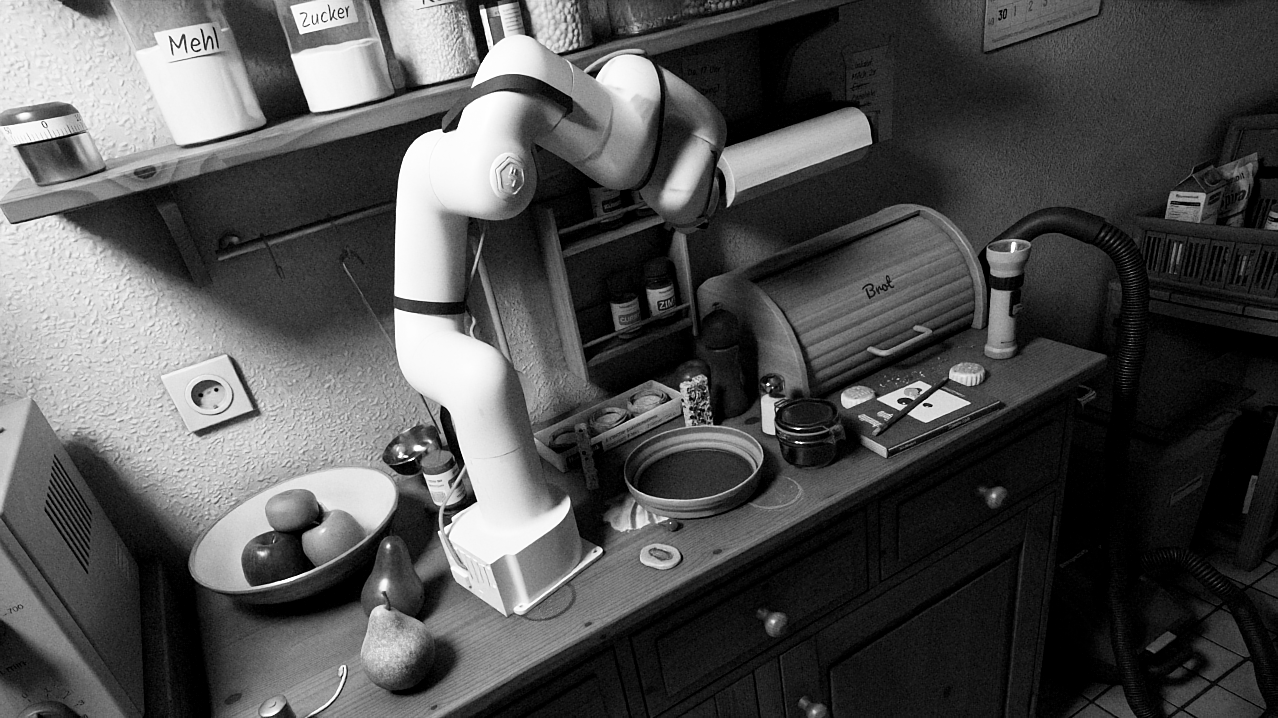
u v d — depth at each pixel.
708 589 0.923
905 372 1.163
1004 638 1.334
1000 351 1.137
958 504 1.096
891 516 1.039
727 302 1.170
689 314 1.247
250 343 1.005
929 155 1.447
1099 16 1.523
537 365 1.215
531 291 1.164
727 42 1.169
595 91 0.759
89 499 0.909
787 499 0.951
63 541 0.754
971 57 1.407
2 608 0.634
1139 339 1.284
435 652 0.839
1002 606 1.277
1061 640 1.624
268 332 1.010
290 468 1.090
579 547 0.916
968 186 1.526
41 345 0.900
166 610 0.945
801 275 1.141
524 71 0.706
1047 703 1.645
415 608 0.871
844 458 1.003
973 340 1.208
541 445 1.124
